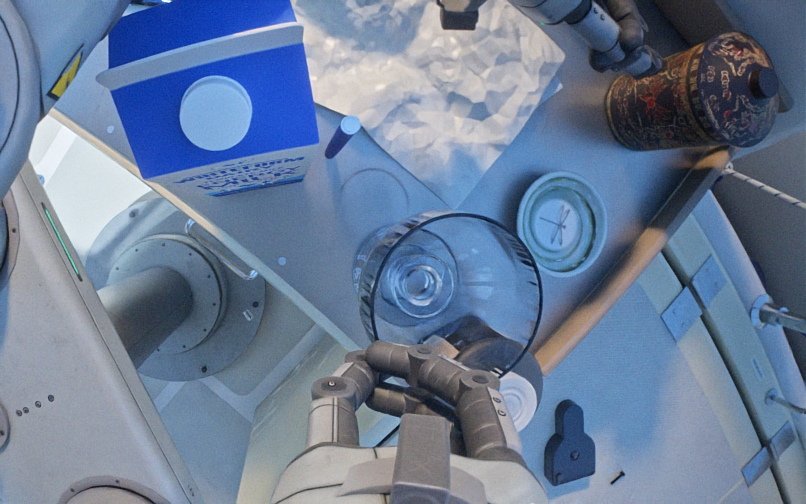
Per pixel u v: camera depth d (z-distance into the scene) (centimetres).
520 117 29.8
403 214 37.1
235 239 41.8
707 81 16.5
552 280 35.0
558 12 16.5
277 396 125.0
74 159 126.0
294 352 130.7
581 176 29.4
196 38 16.1
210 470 151.0
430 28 29.5
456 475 11.1
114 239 127.1
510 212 34.3
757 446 46.4
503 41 27.3
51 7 9.5
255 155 18.6
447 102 32.3
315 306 42.1
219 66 15.9
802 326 33.7
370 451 13.5
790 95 17.2
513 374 28.5
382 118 33.4
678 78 18.7
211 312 118.2
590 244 31.7
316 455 14.4
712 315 44.3
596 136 29.3
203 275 115.4
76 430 53.0
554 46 26.5
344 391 19.5
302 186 38.6
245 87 16.4
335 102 34.0
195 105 16.1
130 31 17.2
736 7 17.0
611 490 57.4
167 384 144.1
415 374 19.6
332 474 13.2
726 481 50.0
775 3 14.0
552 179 30.7
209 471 151.2
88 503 51.0
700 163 25.8
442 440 10.9
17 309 49.4
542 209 32.6
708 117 17.4
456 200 35.1
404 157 35.0
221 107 16.0
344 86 33.7
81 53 10.8
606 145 29.3
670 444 51.9
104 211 129.6
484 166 33.4
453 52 29.4
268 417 118.1
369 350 21.2
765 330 42.4
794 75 16.3
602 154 29.7
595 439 55.8
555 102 29.5
